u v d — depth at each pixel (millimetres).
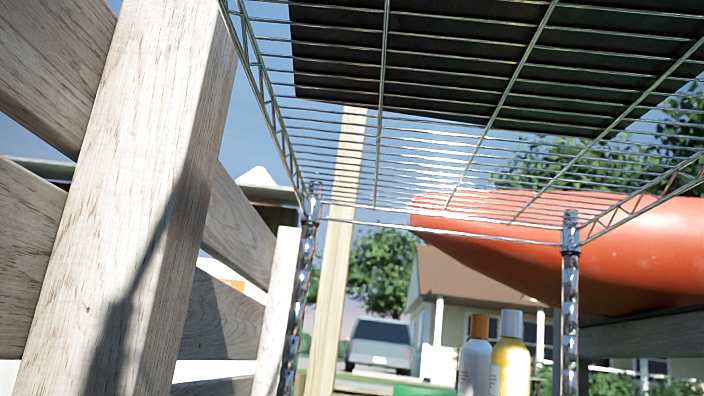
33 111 348
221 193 773
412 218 1477
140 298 371
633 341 1347
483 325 729
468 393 695
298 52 459
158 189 393
